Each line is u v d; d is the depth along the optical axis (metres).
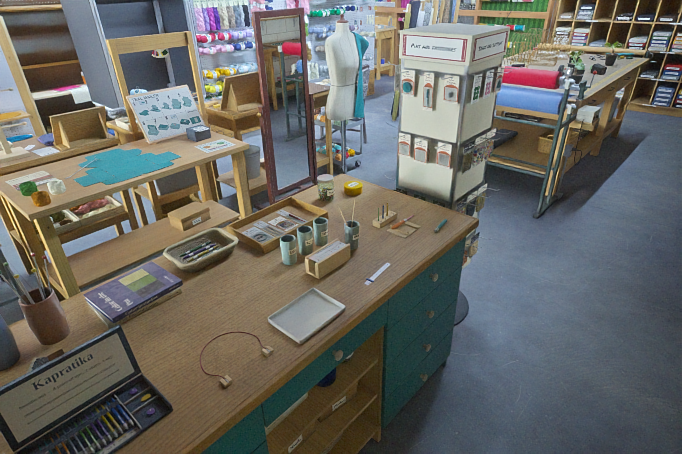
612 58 4.667
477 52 1.860
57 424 1.037
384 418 1.892
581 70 4.071
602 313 2.689
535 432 2.010
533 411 2.105
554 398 2.166
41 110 4.460
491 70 1.980
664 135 5.457
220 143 2.940
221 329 1.336
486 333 2.557
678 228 3.537
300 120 3.507
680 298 2.799
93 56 3.803
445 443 1.970
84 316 1.402
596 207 3.872
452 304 2.075
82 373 1.064
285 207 2.020
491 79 2.011
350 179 2.290
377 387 1.811
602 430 2.015
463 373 2.307
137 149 2.859
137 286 1.465
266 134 3.268
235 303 1.441
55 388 1.027
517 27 7.113
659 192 4.101
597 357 2.388
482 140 2.153
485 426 2.039
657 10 5.795
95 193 2.298
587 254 3.242
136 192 3.509
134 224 3.256
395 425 2.051
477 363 2.364
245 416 1.160
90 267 2.716
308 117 3.548
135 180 2.434
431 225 1.858
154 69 4.581
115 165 2.622
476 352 2.432
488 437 1.992
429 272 1.756
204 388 1.147
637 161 4.758
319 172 4.681
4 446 1.022
